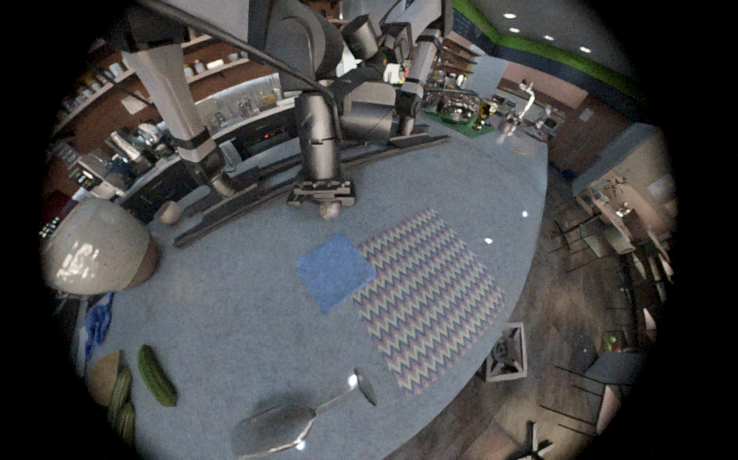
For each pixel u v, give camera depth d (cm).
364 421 11.8
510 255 24.6
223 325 18.6
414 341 17.8
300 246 27.8
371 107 11.8
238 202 30.7
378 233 28.6
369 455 8.7
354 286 22.0
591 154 150.4
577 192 169.0
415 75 29.8
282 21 5.1
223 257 26.2
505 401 49.9
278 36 5.9
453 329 18.2
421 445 43.7
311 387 14.6
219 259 25.9
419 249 26.4
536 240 26.0
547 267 105.1
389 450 9.0
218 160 24.1
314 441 9.8
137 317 15.3
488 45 190.0
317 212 32.5
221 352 15.9
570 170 203.8
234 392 12.6
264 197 32.5
